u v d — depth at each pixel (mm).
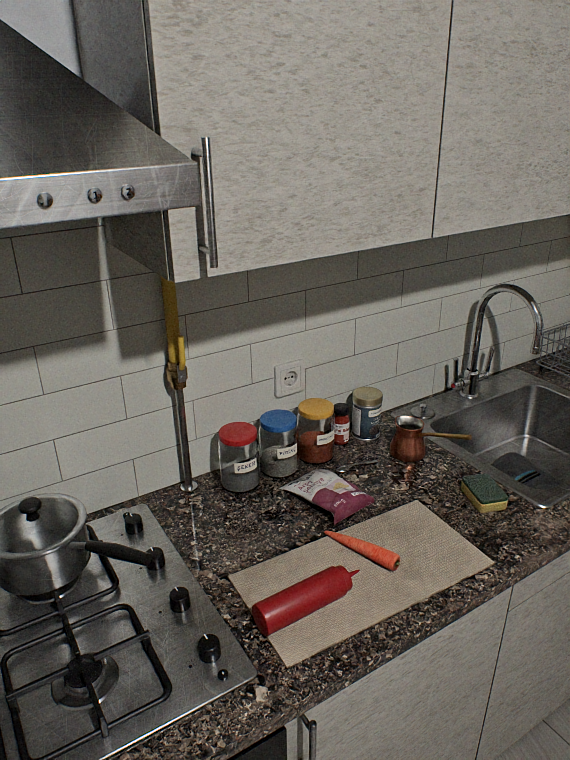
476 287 1686
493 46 988
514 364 1926
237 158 819
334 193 925
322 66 836
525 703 1500
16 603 1041
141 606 1033
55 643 964
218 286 1243
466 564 1118
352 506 1234
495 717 1423
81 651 950
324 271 1377
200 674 910
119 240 1011
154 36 706
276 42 788
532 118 1100
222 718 851
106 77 870
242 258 880
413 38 899
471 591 1062
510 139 1089
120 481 1288
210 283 1230
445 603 1038
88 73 939
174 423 1308
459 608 1030
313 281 1370
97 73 901
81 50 941
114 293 1129
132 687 891
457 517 1248
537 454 1764
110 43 823
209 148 748
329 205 929
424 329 1633
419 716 1195
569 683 1630
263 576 1098
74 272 1074
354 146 913
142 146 645
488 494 1266
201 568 1124
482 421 1736
